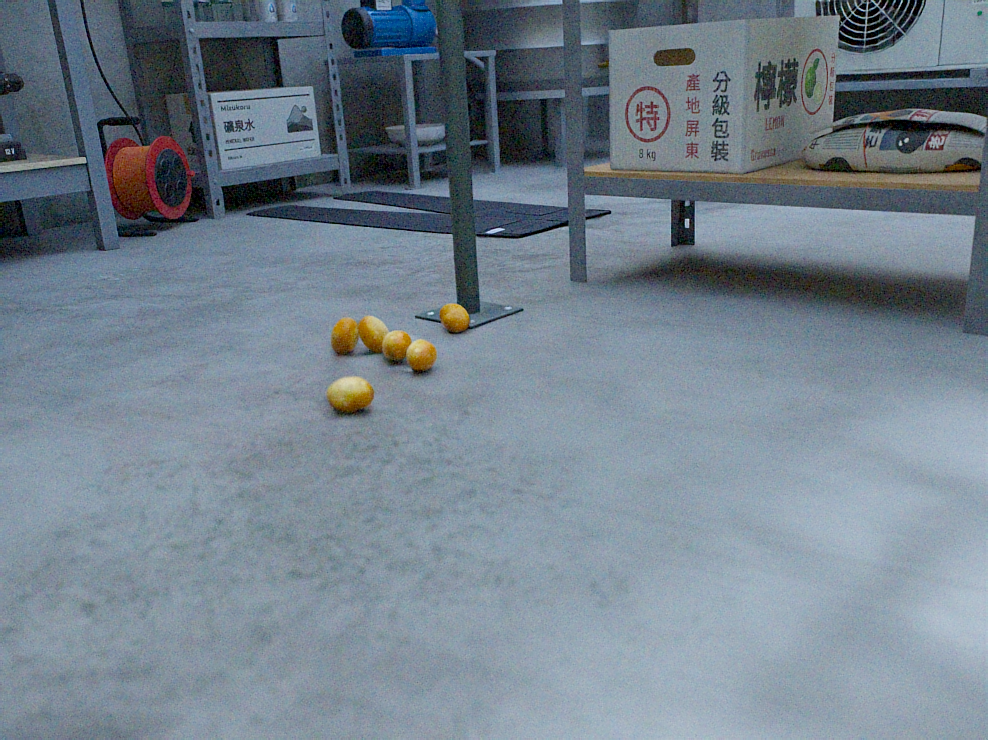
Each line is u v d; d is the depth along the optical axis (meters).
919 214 2.373
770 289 1.751
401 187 3.495
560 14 3.612
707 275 1.886
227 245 2.522
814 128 1.805
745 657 0.710
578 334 1.543
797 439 1.089
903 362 1.322
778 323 1.538
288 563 0.882
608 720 0.651
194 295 1.973
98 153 2.480
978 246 1.387
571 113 1.799
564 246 2.254
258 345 1.588
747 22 1.556
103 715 0.690
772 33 1.619
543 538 0.899
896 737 0.623
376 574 0.853
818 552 0.848
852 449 1.054
